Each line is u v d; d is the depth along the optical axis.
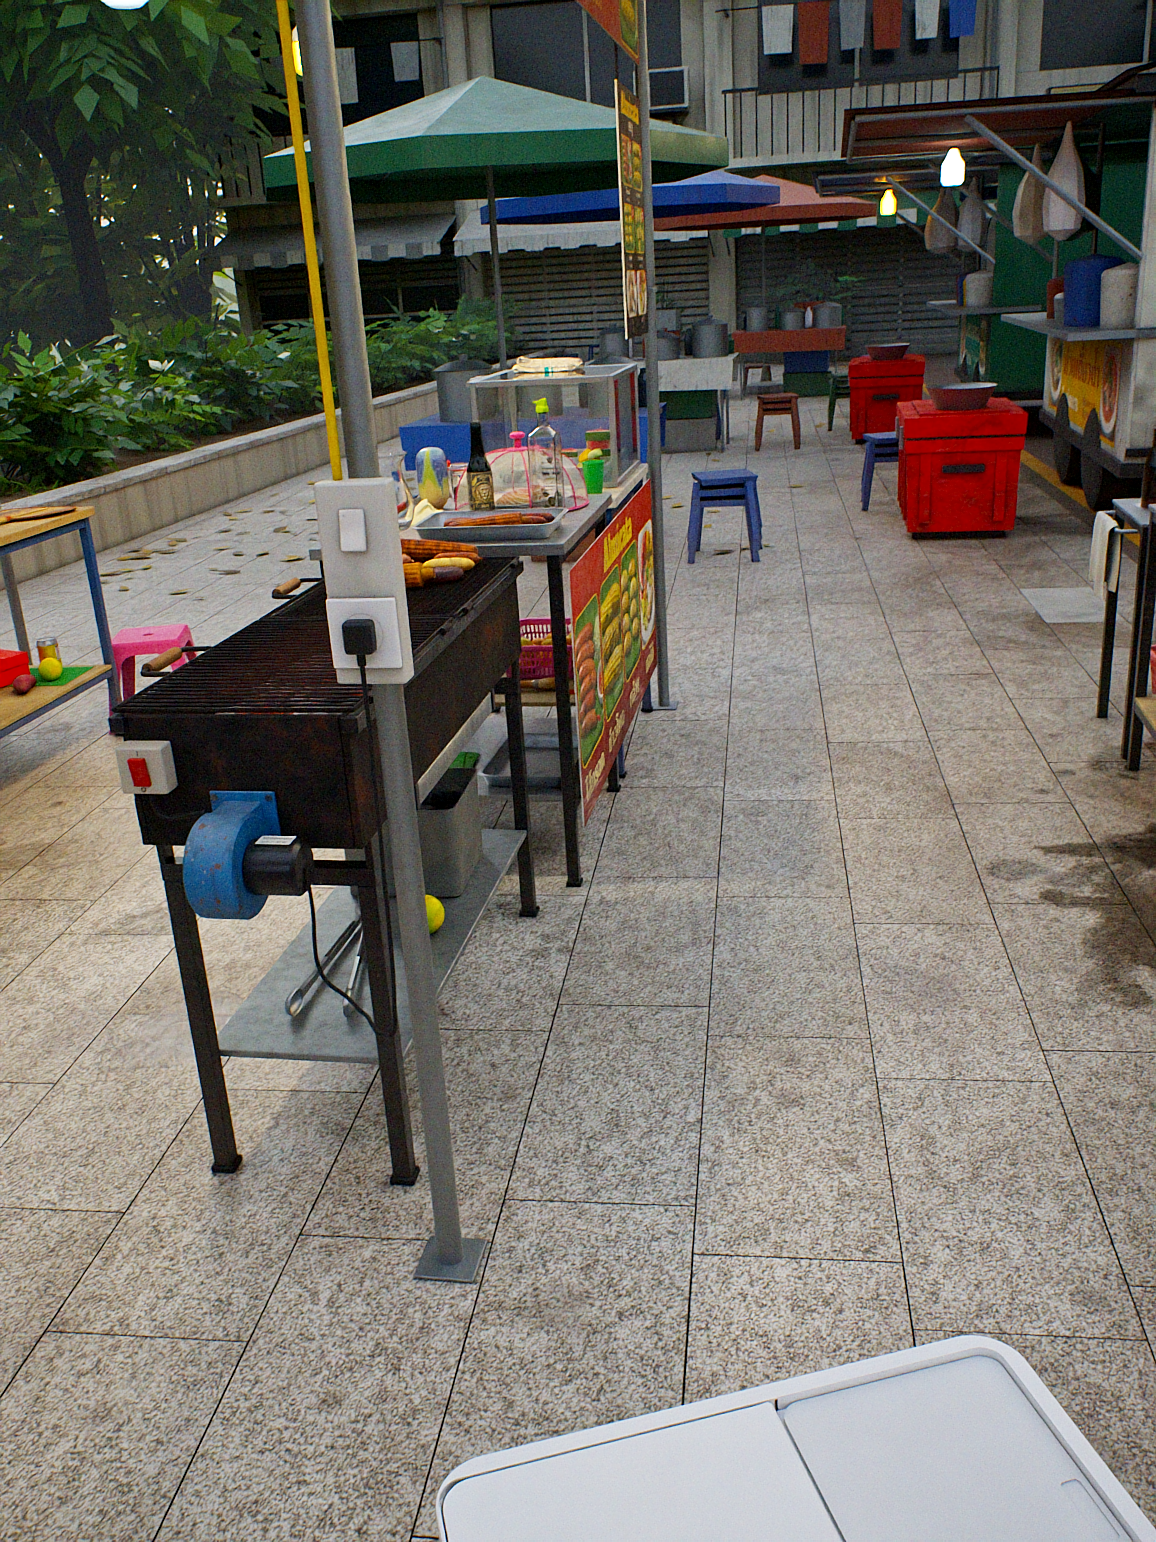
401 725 1.659
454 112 6.170
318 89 1.407
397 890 1.741
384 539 1.530
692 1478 0.753
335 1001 2.270
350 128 6.440
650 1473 0.758
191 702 1.909
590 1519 0.732
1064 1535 0.713
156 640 4.455
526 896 3.001
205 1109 2.154
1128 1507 0.720
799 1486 0.744
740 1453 0.767
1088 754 3.785
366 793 1.905
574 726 3.587
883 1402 0.803
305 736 1.845
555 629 2.936
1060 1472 0.750
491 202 7.000
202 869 1.783
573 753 3.060
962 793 3.565
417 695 2.138
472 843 2.724
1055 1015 2.497
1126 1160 2.088
